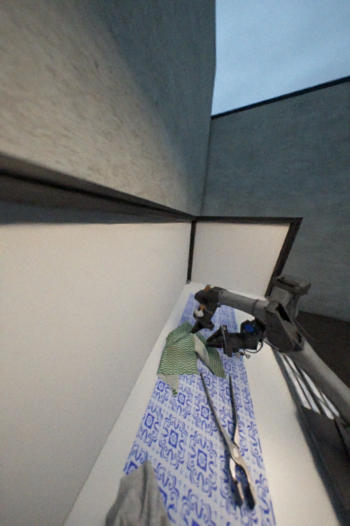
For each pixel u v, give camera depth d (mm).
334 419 351
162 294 598
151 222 397
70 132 234
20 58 169
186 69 680
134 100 368
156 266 483
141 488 274
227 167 1704
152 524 234
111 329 292
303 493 275
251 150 1553
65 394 208
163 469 296
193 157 1084
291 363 499
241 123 1512
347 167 1299
